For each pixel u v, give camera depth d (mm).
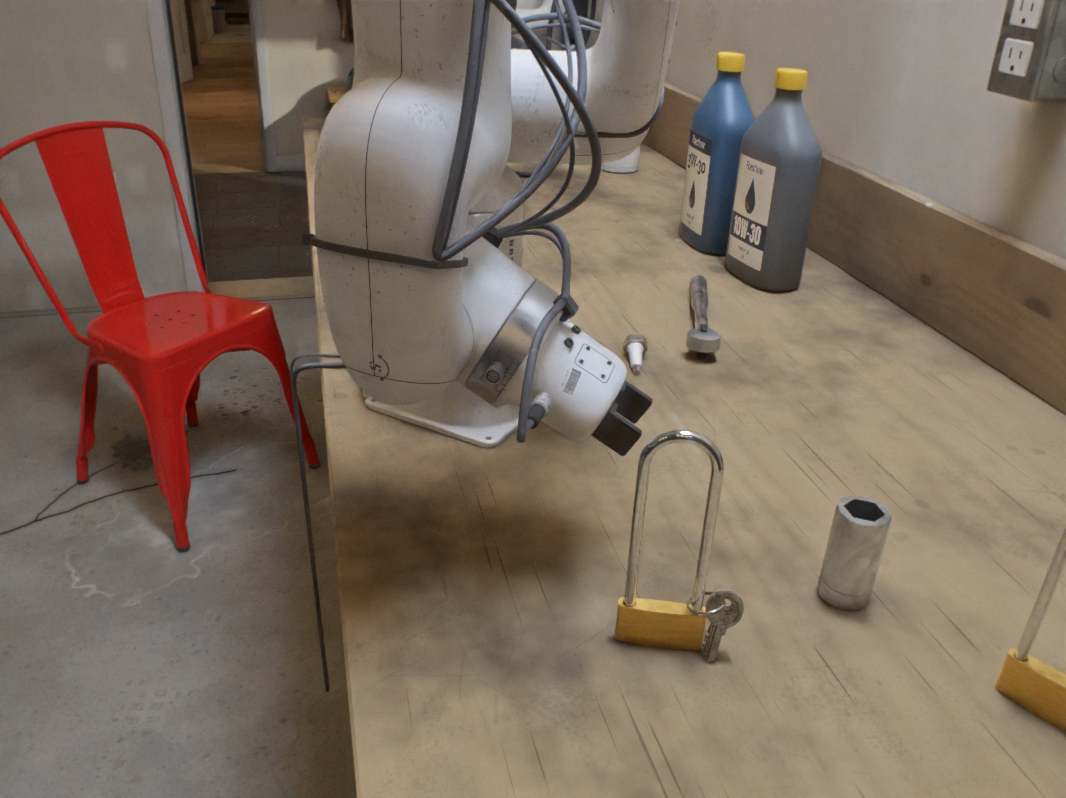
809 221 985
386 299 443
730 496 648
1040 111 804
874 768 437
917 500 650
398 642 507
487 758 437
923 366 854
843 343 897
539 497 640
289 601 1861
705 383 808
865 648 512
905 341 906
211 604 1843
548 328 503
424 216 418
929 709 472
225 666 1691
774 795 422
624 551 587
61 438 2405
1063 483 675
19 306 3158
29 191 2991
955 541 606
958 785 429
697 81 1511
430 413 716
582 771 432
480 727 454
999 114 854
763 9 1274
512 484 654
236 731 1555
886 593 556
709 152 1075
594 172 454
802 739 453
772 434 730
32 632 1749
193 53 8680
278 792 1448
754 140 982
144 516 2105
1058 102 783
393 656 497
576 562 576
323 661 993
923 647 514
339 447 692
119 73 2892
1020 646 468
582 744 447
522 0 1918
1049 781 431
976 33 872
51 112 2895
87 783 1445
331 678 1674
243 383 2722
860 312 972
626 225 1228
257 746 1528
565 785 425
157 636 1755
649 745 447
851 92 1087
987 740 454
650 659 501
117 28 2829
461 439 706
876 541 517
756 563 580
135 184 3064
